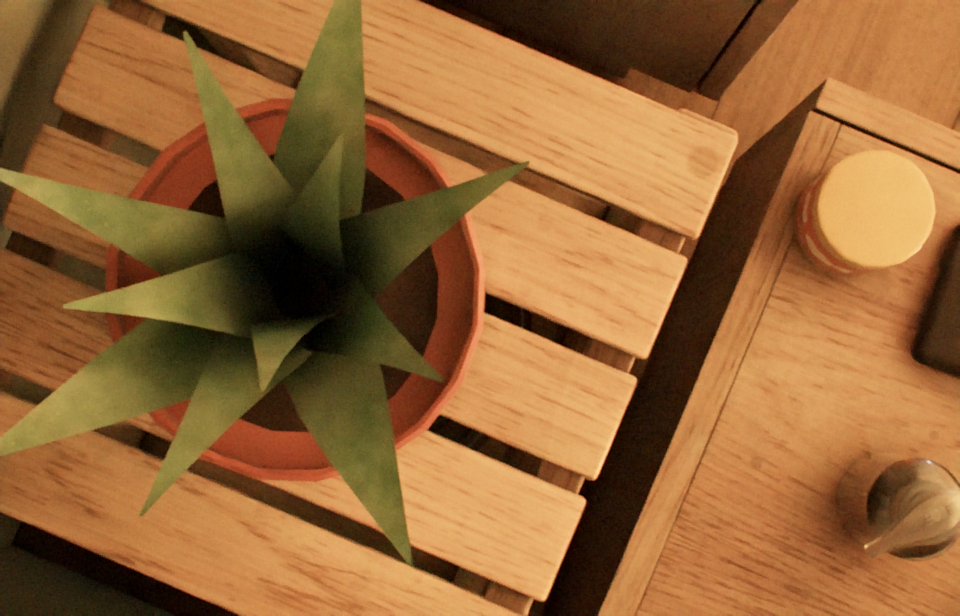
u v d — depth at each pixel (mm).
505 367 993
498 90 997
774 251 1115
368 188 897
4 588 1319
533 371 993
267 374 717
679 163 996
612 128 997
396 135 875
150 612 1458
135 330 832
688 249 1616
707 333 1159
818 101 1119
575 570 1376
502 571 991
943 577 1110
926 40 1620
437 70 997
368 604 990
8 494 992
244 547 991
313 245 834
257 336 788
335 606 990
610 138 996
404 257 818
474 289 874
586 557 1333
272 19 998
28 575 1399
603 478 1469
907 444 1112
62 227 996
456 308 894
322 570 991
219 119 770
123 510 992
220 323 816
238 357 836
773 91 1619
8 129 1034
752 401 1113
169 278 779
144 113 997
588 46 1533
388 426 805
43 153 997
